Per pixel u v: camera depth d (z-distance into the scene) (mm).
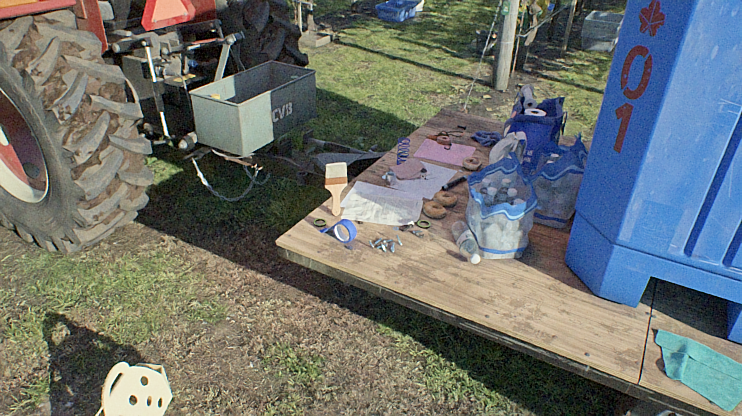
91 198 2337
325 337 2332
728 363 1494
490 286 1753
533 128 2264
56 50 2199
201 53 3283
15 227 2845
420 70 5583
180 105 2834
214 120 2484
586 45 6511
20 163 2754
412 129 4252
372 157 2716
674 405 1428
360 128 4258
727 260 1460
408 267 1825
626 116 1466
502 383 2144
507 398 2082
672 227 1480
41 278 2604
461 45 6472
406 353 2269
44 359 2173
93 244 2853
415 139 2717
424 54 6071
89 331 2315
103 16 2716
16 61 2144
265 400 2033
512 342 1606
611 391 2127
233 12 3121
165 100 2876
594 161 1620
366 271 1799
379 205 2158
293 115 2748
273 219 3099
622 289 1650
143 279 2623
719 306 1705
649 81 1373
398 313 2470
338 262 1836
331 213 2100
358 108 4614
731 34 1216
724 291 1497
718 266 1467
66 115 2166
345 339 2328
